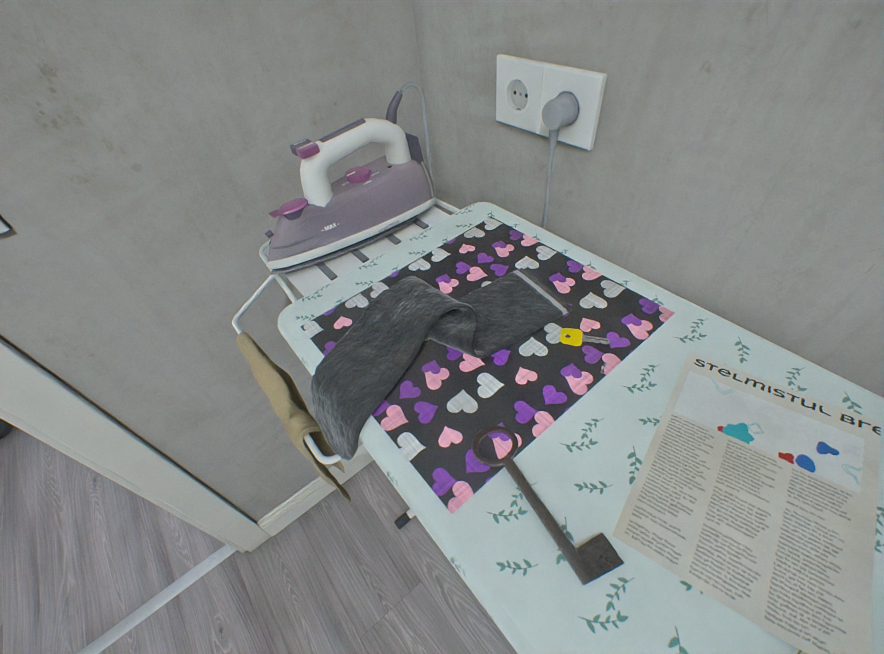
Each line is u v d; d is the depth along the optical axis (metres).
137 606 1.093
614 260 0.577
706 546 0.291
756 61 0.346
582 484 0.330
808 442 0.331
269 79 0.563
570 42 0.463
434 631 0.984
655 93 0.421
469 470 0.347
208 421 0.821
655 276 0.537
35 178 0.471
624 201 0.515
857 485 0.306
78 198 0.505
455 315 0.456
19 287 0.516
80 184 0.499
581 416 0.371
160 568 1.152
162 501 0.860
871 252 0.352
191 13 0.477
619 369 0.400
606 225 0.556
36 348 0.564
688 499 0.313
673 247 0.495
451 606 1.014
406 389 0.411
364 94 0.658
